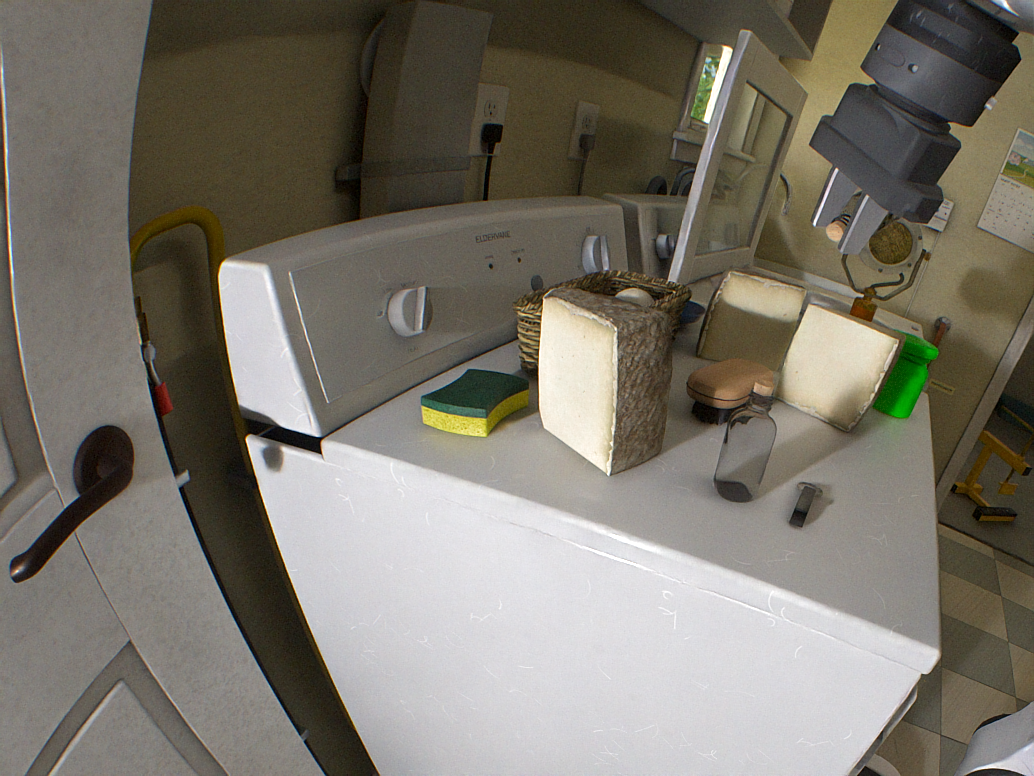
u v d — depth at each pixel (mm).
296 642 695
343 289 344
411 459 388
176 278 274
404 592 492
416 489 396
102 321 175
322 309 333
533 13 426
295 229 383
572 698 540
